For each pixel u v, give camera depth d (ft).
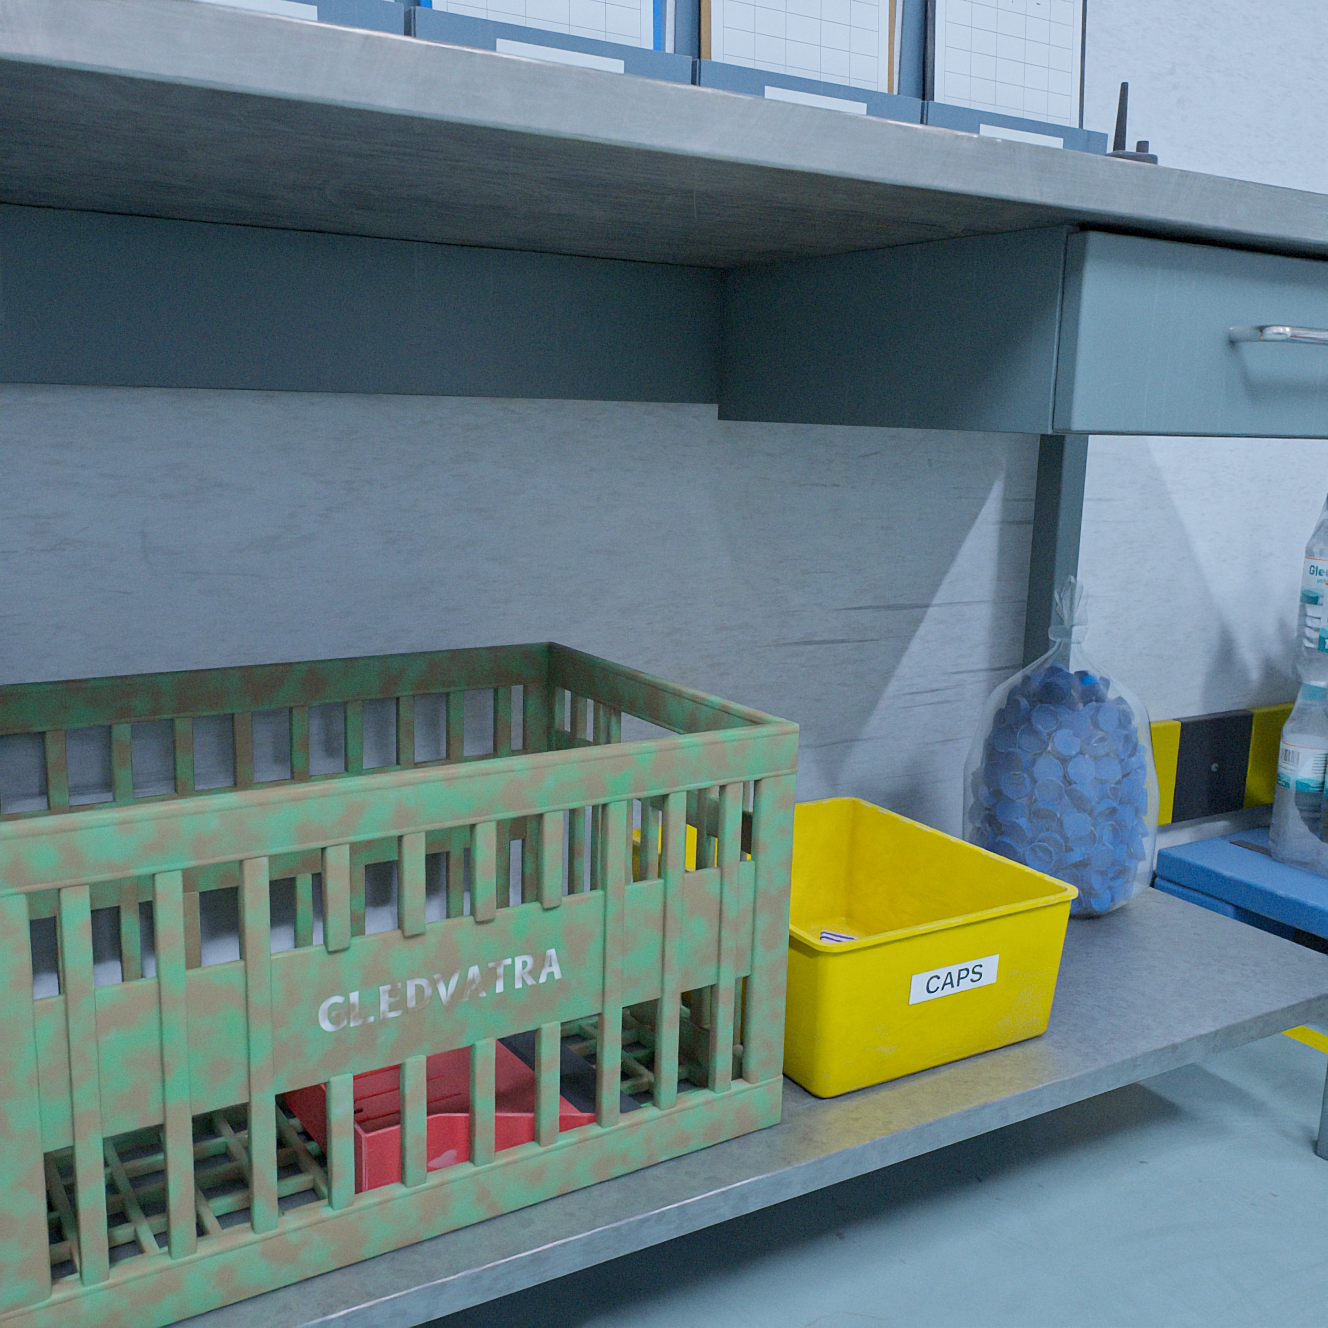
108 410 3.474
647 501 4.341
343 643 3.902
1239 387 3.281
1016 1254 3.750
